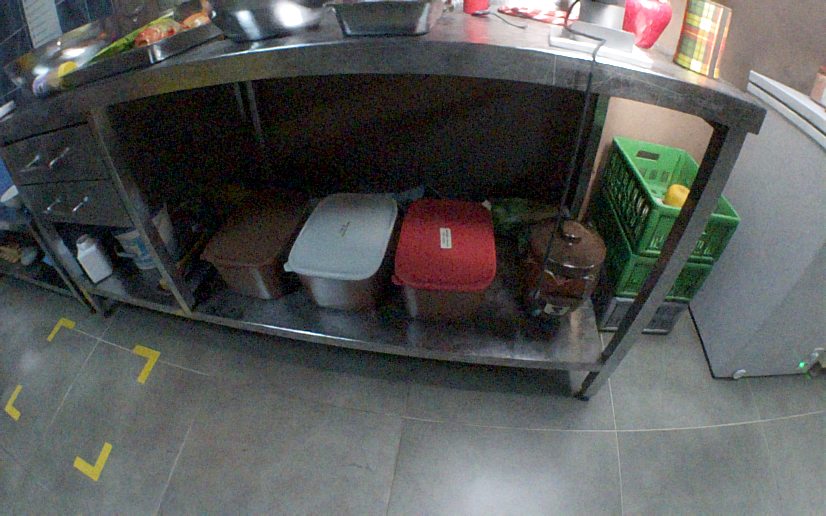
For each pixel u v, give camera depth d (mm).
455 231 943
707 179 461
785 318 714
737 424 821
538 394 985
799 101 575
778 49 714
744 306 844
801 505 561
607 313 1064
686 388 944
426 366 1066
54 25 955
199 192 1399
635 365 1027
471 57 409
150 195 793
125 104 648
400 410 965
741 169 876
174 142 849
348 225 966
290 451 870
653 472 773
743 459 734
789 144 642
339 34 462
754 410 840
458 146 1256
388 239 925
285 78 1156
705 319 1050
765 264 762
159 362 1045
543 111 1112
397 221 1234
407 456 870
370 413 958
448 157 1292
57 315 1162
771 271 733
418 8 397
